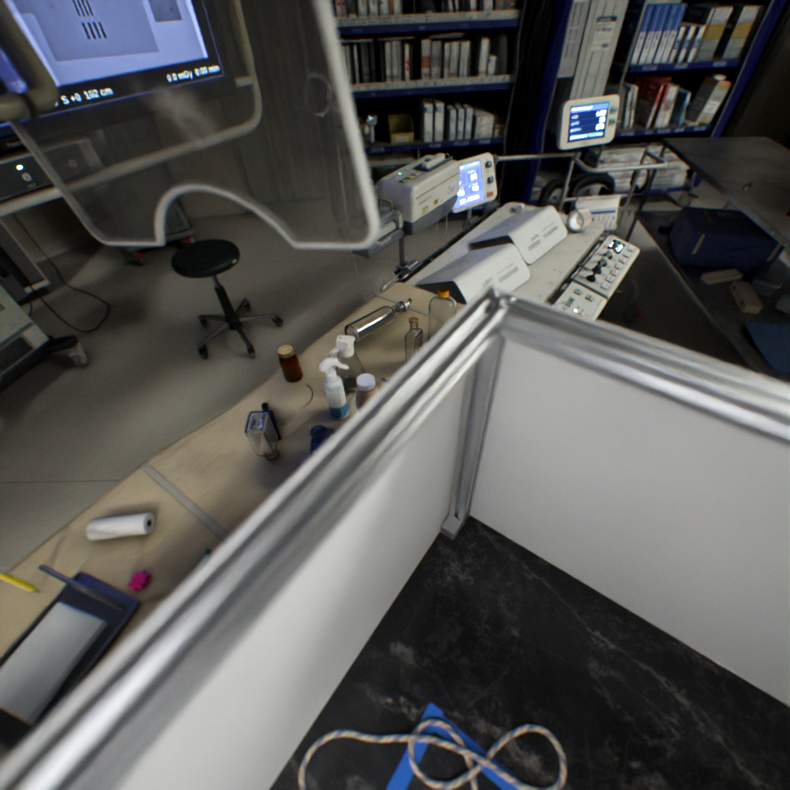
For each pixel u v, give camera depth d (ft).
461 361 1.488
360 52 8.914
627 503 2.144
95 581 2.523
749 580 1.990
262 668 1.487
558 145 5.996
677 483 1.867
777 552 1.790
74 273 10.437
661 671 2.573
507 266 5.016
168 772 1.232
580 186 7.805
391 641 2.710
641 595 2.611
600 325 1.585
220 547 2.669
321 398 3.543
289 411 3.451
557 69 9.171
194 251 7.191
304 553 1.087
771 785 2.220
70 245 11.298
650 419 1.733
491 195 6.214
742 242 7.030
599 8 8.769
